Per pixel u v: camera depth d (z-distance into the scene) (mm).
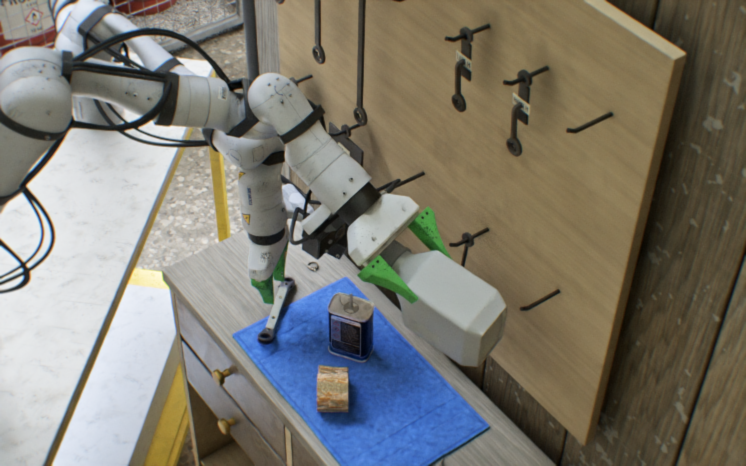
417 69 1714
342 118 1968
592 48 1382
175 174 3726
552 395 1781
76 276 2165
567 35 1409
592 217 1517
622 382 1695
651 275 1539
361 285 2175
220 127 1624
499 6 1494
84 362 2022
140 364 2770
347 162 1633
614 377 1706
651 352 1608
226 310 2129
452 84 1655
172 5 4326
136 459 2630
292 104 1617
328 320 2108
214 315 2120
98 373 2750
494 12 1507
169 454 2713
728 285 1425
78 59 1520
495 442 1930
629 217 1455
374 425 1947
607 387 1732
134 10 4264
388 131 1859
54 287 2145
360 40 1729
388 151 1885
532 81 1502
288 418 1961
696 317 1499
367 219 1629
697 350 1525
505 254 1725
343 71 1898
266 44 2191
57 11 2044
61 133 1523
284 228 1982
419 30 1667
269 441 2124
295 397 1986
